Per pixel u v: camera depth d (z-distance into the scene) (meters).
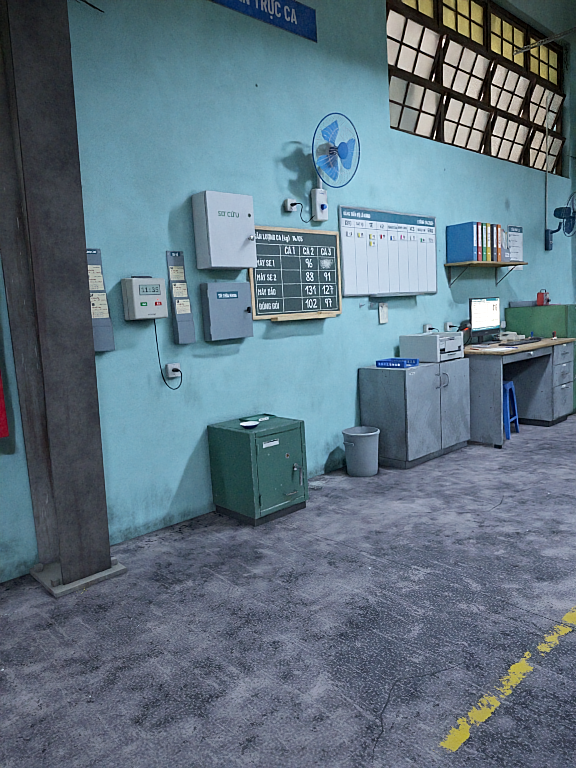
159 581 2.442
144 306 2.782
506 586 2.223
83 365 2.347
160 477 3.039
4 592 2.427
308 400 3.764
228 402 3.316
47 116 2.130
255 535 2.887
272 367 3.531
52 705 1.684
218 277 3.215
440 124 4.748
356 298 4.028
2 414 2.303
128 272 2.844
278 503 3.078
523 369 4.980
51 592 2.385
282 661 1.830
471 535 2.727
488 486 3.430
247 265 3.173
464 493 3.331
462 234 4.616
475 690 1.639
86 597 2.338
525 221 5.699
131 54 2.785
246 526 3.017
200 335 3.157
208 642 1.962
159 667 1.837
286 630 2.007
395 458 3.936
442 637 1.909
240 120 3.253
